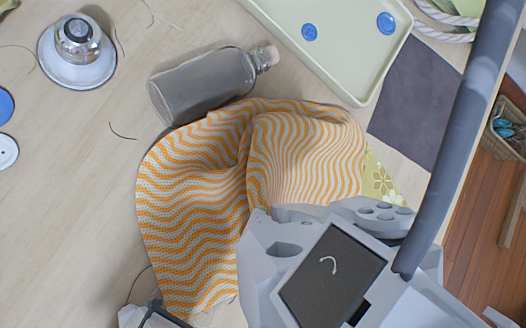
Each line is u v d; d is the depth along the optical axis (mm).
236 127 296
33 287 236
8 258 232
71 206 249
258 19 315
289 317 96
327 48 344
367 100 343
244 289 136
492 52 52
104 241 255
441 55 415
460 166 62
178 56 289
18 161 238
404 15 380
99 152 259
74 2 261
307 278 100
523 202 1789
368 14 368
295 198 299
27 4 249
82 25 217
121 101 268
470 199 1686
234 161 297
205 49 298
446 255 1592
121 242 260
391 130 372
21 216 236
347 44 354
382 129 367
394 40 378
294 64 332
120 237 260
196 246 280
